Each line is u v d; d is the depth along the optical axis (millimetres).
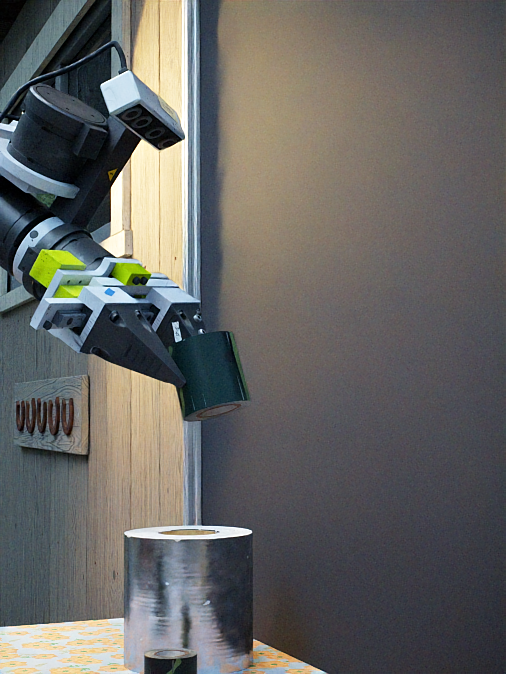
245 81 1440
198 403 791
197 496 1555
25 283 853
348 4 1186
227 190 1490
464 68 984
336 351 1196
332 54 1217
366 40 1148
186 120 1581
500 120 934
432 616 1016
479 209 960
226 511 1473
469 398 968
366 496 1131
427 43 1041
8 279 3735
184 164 1589
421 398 1039
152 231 2232
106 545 2506
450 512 992
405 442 1064
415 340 1051
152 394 2213
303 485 1264
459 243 987
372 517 1119
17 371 3515
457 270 989
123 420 2397
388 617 1087
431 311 1026
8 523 3614
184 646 1188
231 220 1475
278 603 1319
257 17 1408
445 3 1014
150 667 1044
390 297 1094
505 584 917
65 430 2765
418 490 1041
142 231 2295
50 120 827
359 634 1139
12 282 3683
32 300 3319
